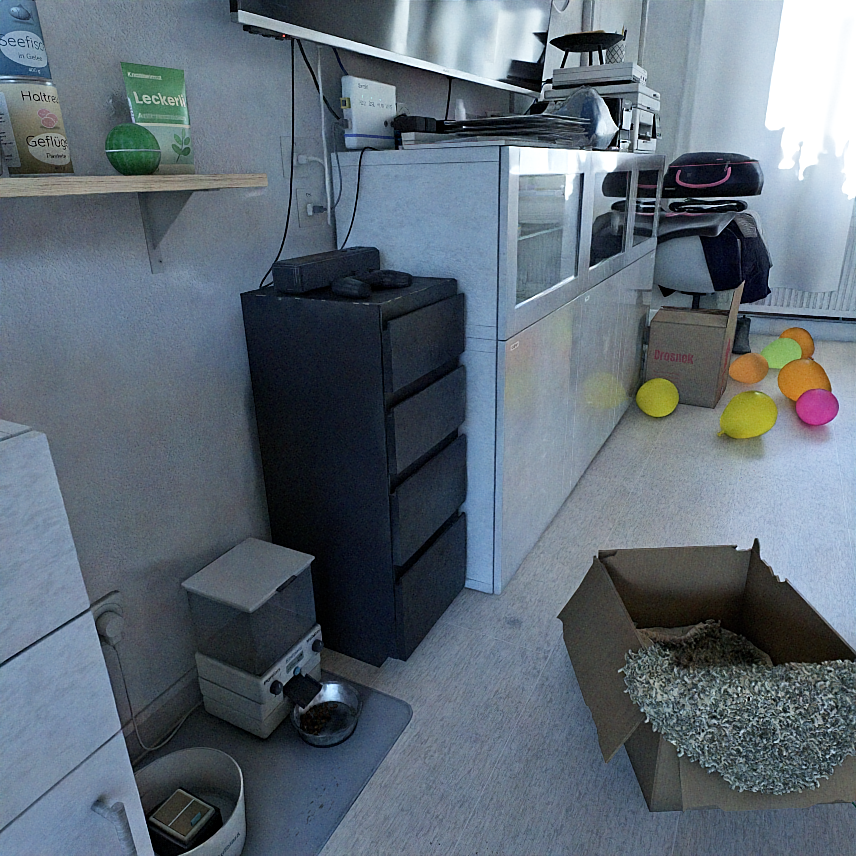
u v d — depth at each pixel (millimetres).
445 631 1494
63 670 589
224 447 1285
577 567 1721
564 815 1063
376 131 1451
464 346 1404
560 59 2762
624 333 2482
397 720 1251
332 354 1162
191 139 1011
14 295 885
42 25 866
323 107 1261
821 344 3771
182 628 1258
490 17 1734
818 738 941
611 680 1108
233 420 1296
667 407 2657
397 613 1308
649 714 958
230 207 1204
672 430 2598
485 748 1189
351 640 1401
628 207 2218
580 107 1925
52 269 926
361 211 1412
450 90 1705
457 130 1448
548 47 2617
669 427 2628
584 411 2089
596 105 1905
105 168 975
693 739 932
